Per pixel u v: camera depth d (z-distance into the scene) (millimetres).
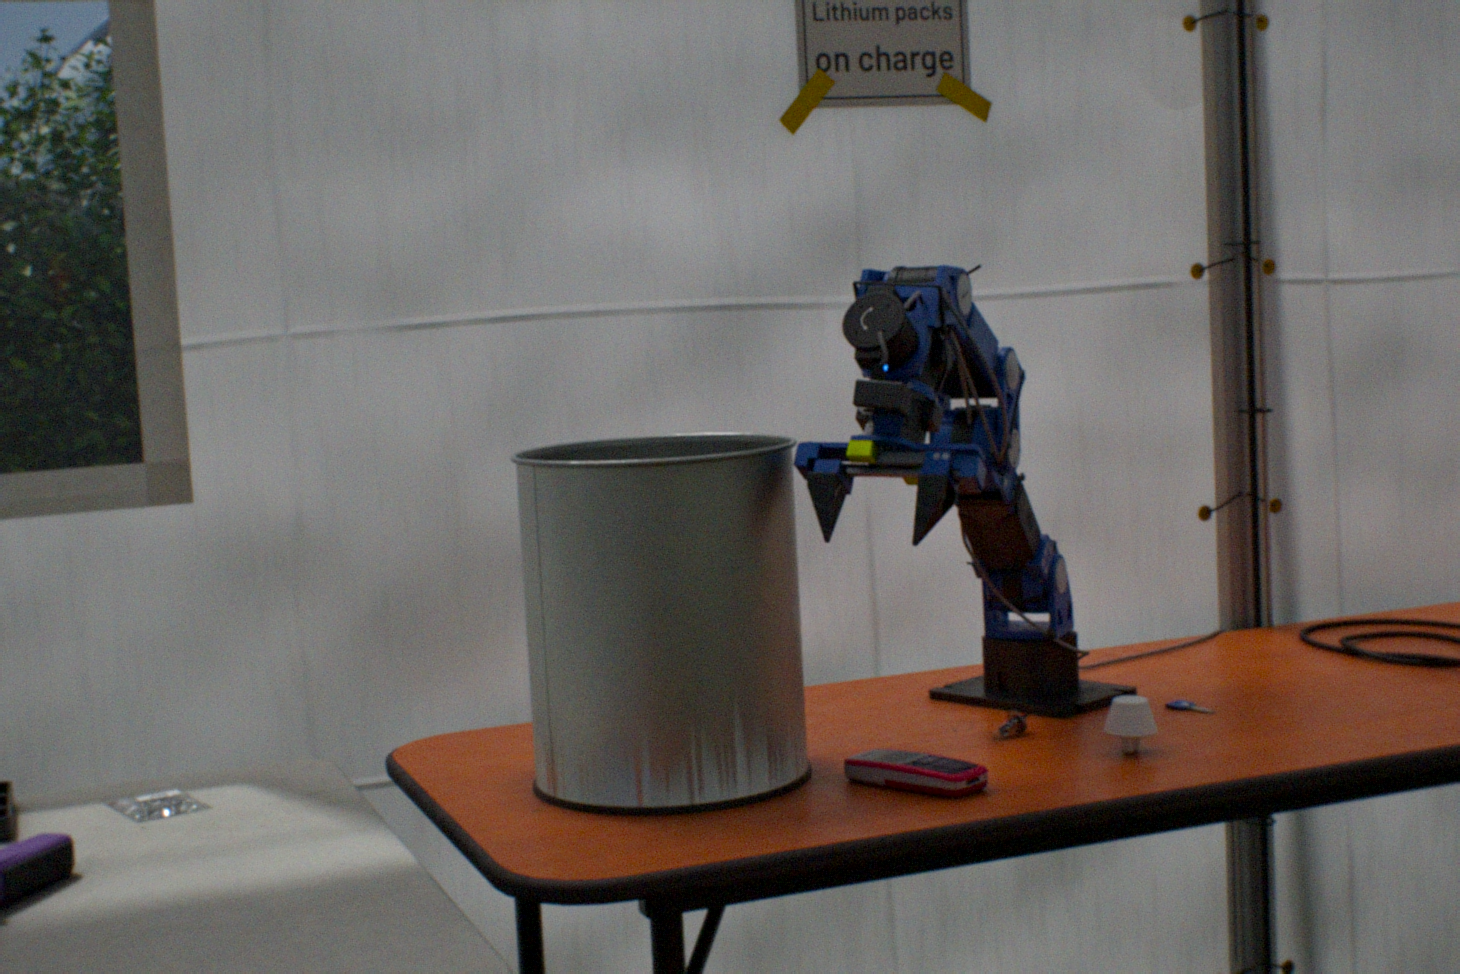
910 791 1825
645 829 1747
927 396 1834
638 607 1775
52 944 1520
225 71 2066
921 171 2337
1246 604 2524
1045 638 2127
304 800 1907
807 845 1673
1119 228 2433
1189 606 2506
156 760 2093
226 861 1717
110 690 2073
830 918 2368
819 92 2276
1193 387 2486
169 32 2040
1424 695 2093
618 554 1774
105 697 2072
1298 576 2558
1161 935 2527
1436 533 2624
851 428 2331
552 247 2197
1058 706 2087
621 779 1796
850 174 2309
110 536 2062
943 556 2384
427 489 2169
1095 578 2458
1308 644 2384
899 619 2370
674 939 1693
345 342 2128
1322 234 2532
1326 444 2557
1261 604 2541
